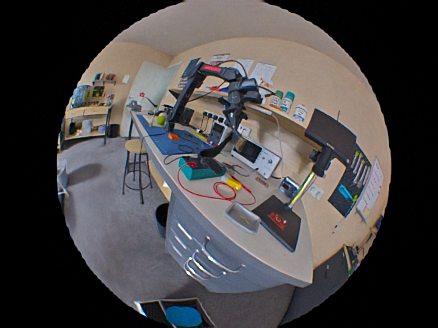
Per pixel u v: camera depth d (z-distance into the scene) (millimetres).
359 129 260
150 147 326
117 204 682
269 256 150
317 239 536
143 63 1031
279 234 200
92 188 503
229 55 814
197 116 1089
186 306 192
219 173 337
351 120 310
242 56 739
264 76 686
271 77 655
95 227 277
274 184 581
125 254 356
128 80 1135
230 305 296
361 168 281
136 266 336
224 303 315
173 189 247
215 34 676
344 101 306
